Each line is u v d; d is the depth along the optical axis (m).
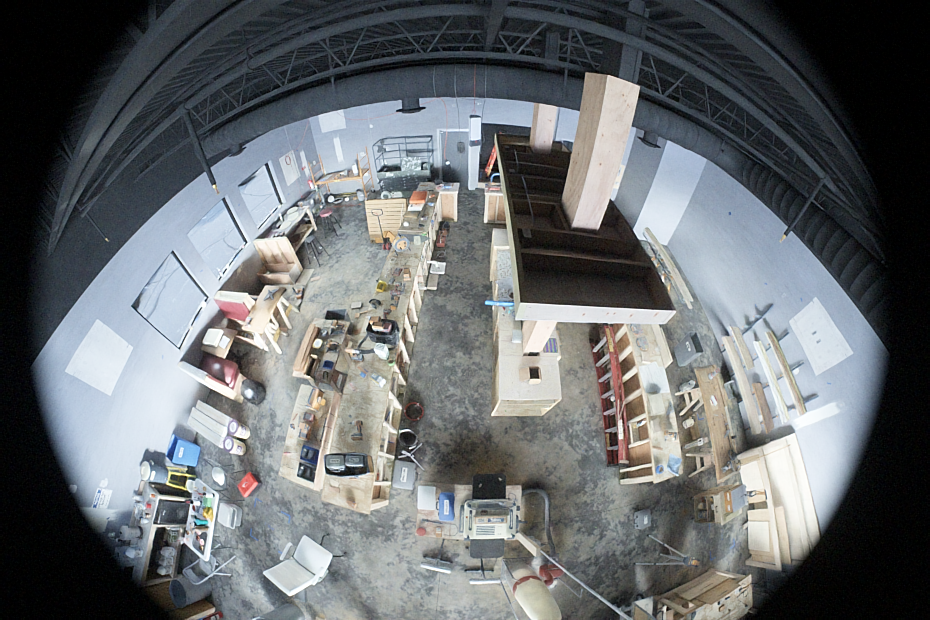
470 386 3.922
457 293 5.150
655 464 2.077
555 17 0.350
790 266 1.957
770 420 1.929
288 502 2.430
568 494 2.706
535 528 2.411
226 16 0.065
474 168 7.411
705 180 4.236
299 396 2.910
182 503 1.550
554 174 2.631
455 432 3.442
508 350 3.259
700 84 1.297
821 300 1.263
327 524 2.325
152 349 2.089
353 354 3.067
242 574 1.290
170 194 2.222
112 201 1.110
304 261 5.877
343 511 2.514
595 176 1.378
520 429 3.445
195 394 2.985
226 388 3.055
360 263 5.752
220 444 2.480
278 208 5.759
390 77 1.856
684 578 1.169
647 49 0.345
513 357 3.193
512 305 3.707
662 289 1.375
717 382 2.734
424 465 3.104
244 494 2.169
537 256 1.574
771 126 0.306
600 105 1.028
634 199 6.125
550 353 3.213
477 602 1.638
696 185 4.655
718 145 1.660
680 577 1.212
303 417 2.684
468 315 4.807
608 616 1.141
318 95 1.913
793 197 0.915
